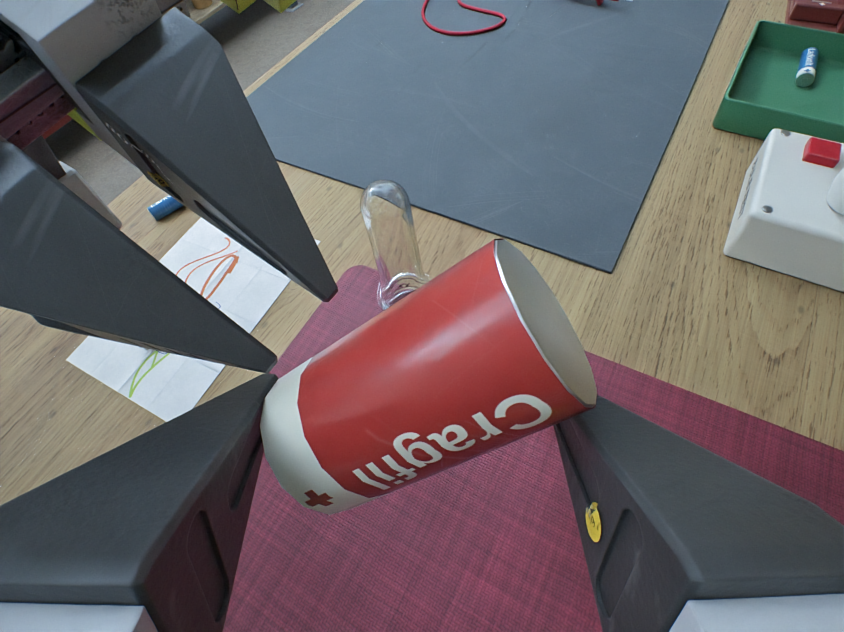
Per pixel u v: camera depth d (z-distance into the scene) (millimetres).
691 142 395
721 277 317
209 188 88
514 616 223
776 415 262
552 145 409
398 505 258
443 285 77
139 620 51
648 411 271
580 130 416
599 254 337
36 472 297
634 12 520
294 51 567
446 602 230
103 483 66
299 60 547
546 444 267
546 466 261
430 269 352
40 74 86
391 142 438
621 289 322
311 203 408
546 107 440
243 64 2396
